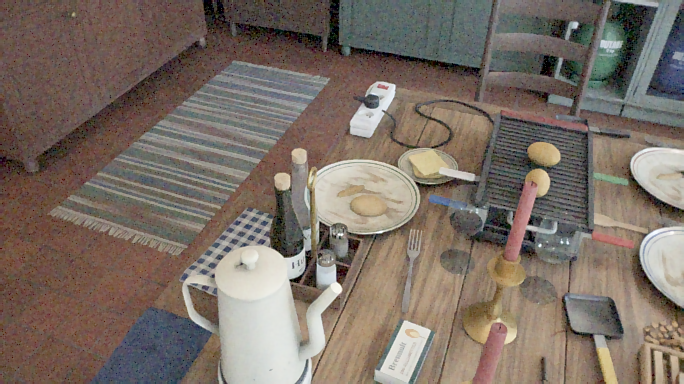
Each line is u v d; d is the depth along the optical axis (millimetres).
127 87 2907
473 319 915
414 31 3192
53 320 1818
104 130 2748
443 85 3178
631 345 892
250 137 2706
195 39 3415
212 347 879
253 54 3469
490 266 844
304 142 2687
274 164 2539
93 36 2591
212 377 837
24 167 2424
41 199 2314
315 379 837
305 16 3376
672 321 927
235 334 674
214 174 2464
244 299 631
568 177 1093
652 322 926
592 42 1753
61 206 2273
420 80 3223
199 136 2706
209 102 2972
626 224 1123
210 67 3317
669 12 2512
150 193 2350
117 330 1793
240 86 3120
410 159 1258
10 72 2192
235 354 697
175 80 3180
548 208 1011
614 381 822
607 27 2739
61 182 2409
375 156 1308
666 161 1294
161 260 2047
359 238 1028
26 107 2309
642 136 1400
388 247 1067
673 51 2676
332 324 920
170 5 3097
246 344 678
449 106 1502
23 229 2166
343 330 910
